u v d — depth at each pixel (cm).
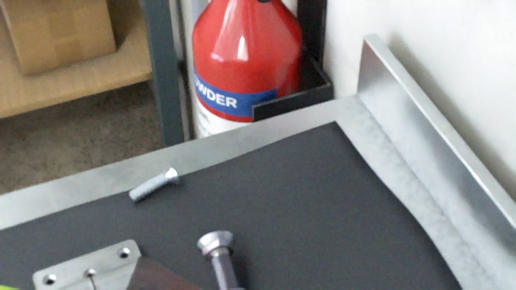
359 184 54.1
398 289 48.0
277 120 59.2
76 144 176.4
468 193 48.5
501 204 45.6
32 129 179.9
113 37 141.3
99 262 48.6
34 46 135.3
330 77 72.9
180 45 139.9
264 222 51.9
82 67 140.8
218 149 57.1
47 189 54.4
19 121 181.8
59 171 170.5
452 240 51.1
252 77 68.2
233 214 52.4
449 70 51.7
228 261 47.4
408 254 49.8
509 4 43.4
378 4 59.0
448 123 50.4
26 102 134.2
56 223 51.8
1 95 135.5
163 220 52.0
